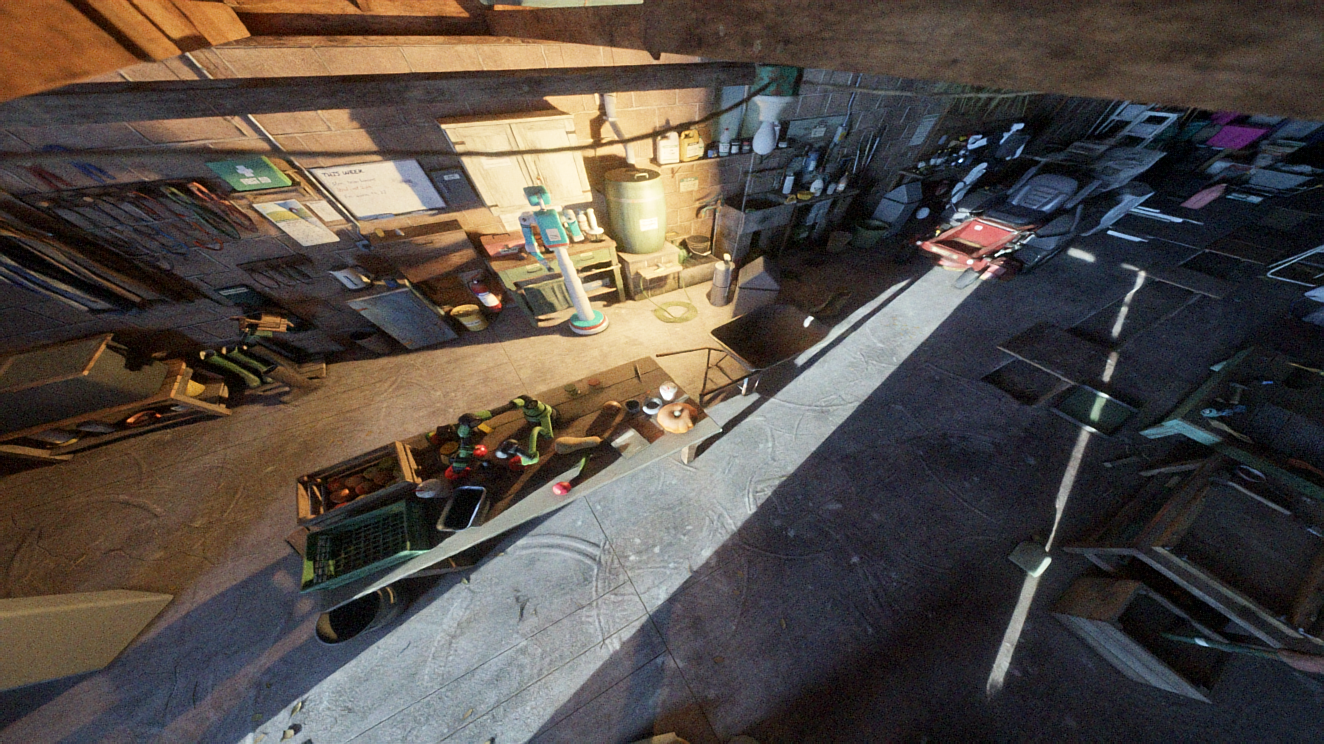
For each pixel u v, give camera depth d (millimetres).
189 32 918
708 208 3381
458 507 1348
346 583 1227
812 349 3170
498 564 1891
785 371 2965
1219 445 2219
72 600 1533
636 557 1922
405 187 2315
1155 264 4358
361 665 1590
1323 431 2229
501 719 1471
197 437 2446
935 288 3930
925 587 1831
